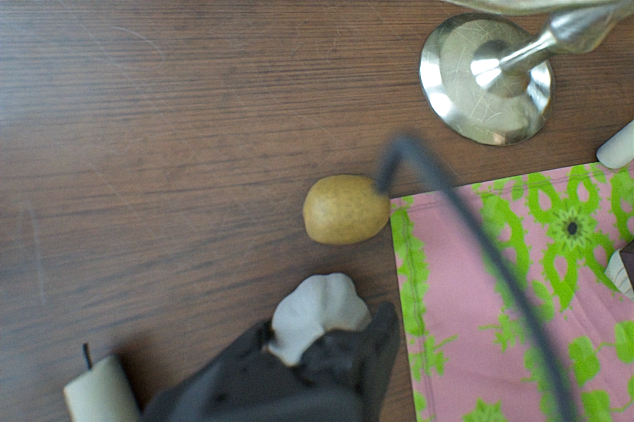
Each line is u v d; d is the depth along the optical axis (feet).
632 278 0.655
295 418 0.278
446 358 0.642
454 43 0.817
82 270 0.548
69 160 0.588
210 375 0.330
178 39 0.698
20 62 0.614
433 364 0.634
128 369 0.526
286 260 0.626
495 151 0.807
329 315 0.509
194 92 0.675
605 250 0.799
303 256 0.635
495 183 0.779
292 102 0.719
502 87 0.767
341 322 0.511
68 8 0.662
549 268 0.750
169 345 0.547
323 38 0.782
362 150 0.726
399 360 0.624
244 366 0.331
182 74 0.679
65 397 0.499
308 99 0.730
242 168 0.655
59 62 0.630
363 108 0.755
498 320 0.688
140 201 0.596
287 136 0.695
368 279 0.652
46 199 0.564
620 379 0.715
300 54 0.756
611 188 0.857
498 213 0.759
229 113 0.679
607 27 0.519
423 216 0.714
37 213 0.555
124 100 0.638
